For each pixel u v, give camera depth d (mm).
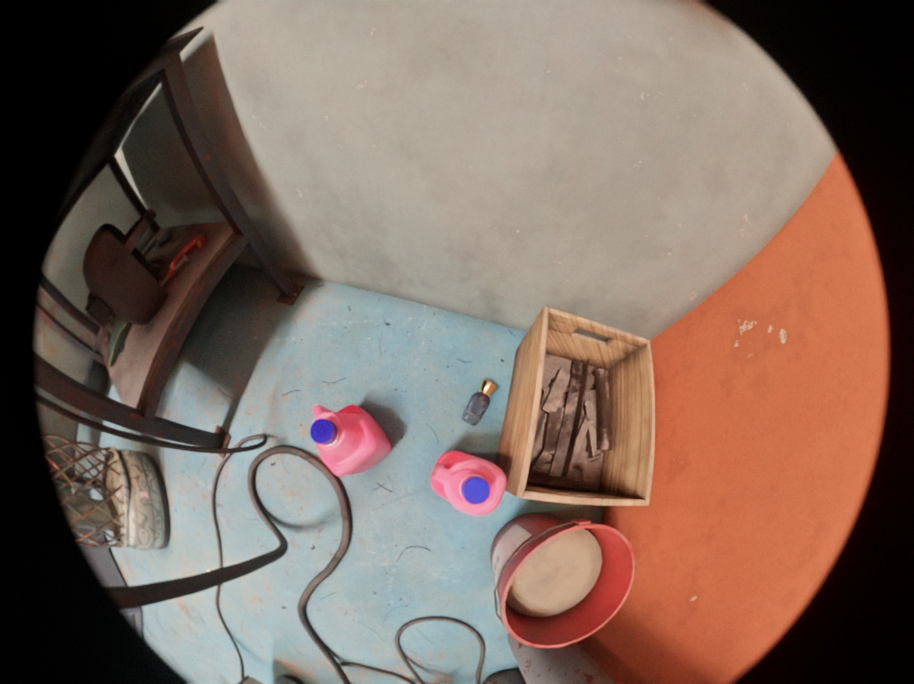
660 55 73
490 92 204
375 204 425
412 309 711
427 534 477
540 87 181
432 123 261
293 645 260
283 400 571
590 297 501
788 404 137
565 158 264
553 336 551
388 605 385
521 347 611
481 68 174
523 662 235
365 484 512
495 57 156
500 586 290
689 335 404
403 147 305
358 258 595
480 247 472
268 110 218
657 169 216
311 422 557
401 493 512
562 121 216
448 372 642
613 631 235
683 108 120
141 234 194
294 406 568
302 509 464
